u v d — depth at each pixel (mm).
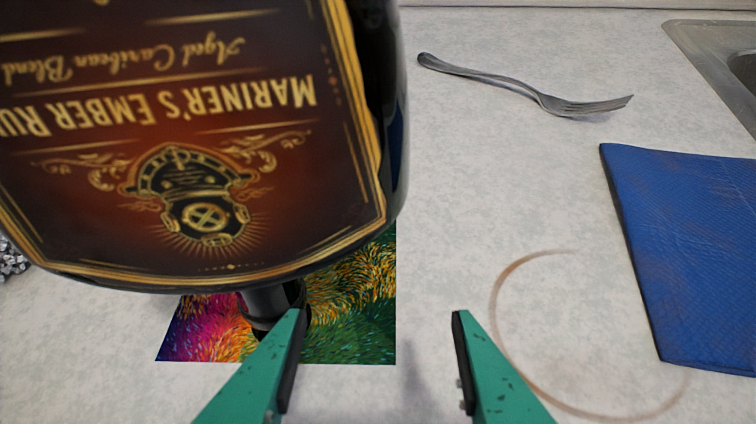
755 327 213
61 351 225
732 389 197
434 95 393
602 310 229
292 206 118
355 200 120
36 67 82
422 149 336
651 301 228
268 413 95
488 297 238
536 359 212
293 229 125
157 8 78
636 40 457
